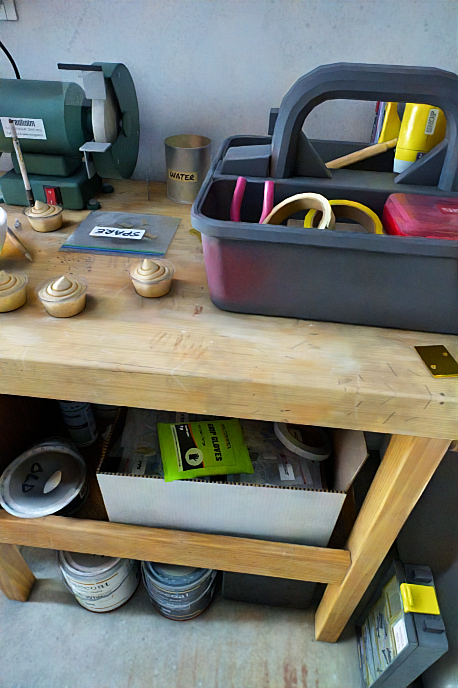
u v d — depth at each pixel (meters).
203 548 0.781
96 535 0.794
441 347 0.527
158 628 1.023
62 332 0.533
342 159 0.700
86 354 0.504
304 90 0.511
